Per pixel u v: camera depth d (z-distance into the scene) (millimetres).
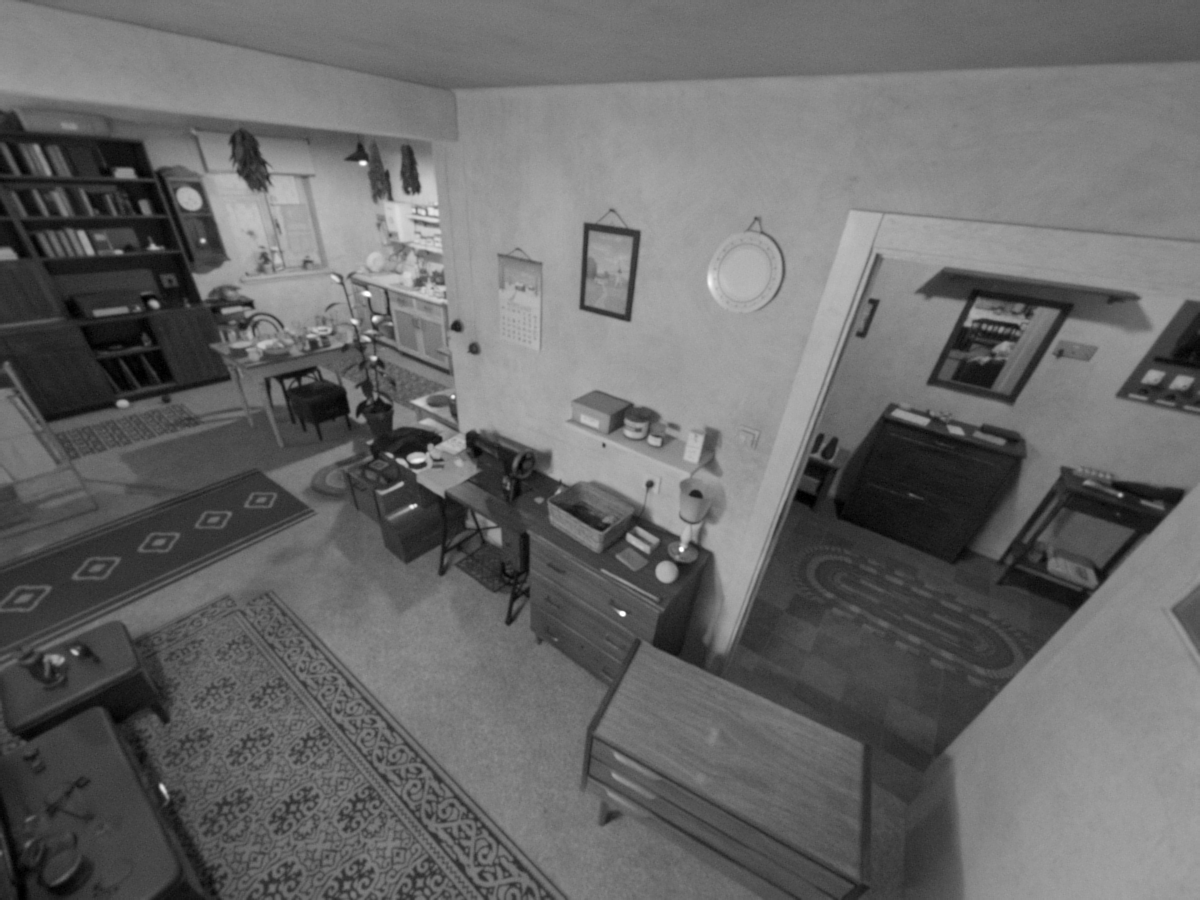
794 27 835
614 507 2102
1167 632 1049
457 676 2319
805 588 2982
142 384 4613
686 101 1401
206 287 4936
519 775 1960
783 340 1510
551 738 2096
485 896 1624
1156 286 1005
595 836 1797
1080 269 1052
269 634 2442
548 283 1989
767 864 1313
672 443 1873
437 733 2081
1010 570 3052
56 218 3767
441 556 2810
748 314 1543
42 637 2344
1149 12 660
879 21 774
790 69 1132
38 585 2610
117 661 1820
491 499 2281
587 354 2017
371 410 4155
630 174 1590
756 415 1668
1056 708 1302
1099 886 976
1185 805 871
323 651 2380
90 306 4020
